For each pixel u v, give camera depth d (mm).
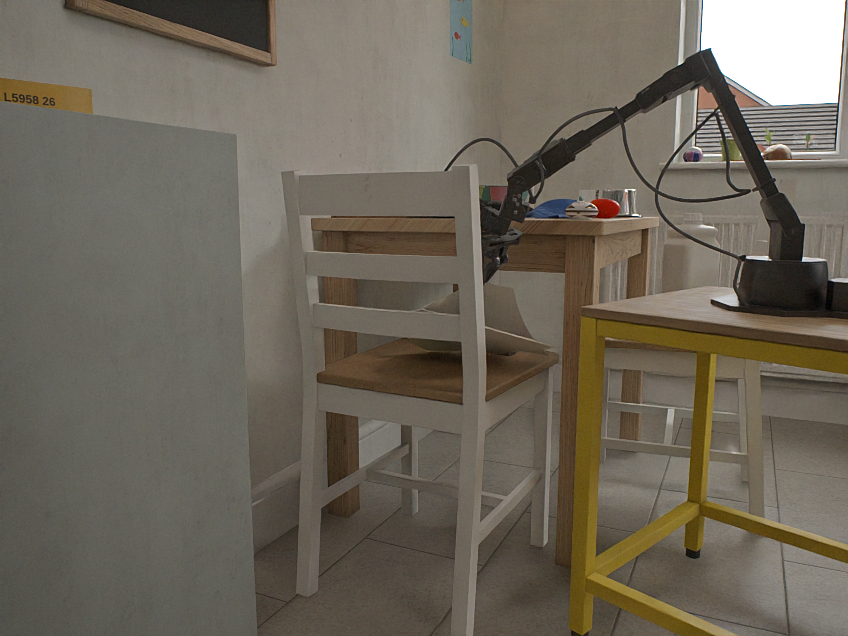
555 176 2798
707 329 978
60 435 617
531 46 2766
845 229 2314
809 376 2430
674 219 2548
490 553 1538
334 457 1701
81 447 638
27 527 593
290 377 1636
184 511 766
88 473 647
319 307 1287
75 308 623
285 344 1609
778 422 2486
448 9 2311
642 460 2111
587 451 1154
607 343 1670
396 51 2002
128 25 1142
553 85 2750
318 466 1350
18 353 576
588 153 2729
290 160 1579
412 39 2088
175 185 723
